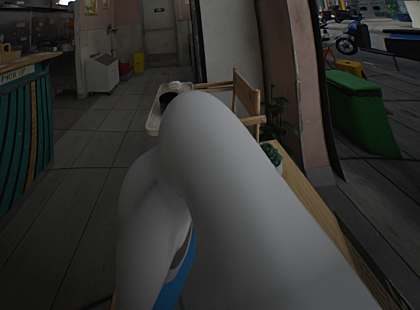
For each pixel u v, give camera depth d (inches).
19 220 27.72
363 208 25.74
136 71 117.81
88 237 24.21
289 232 2.02
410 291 20.95
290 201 2.32
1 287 22.90
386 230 24.20
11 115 27.79
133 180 4.79
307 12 34.81
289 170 14.23
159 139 4.05
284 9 36.27
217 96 44.74
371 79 62.73
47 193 30.40
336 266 1.98
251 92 25.11
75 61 79.58
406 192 28.16
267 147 15.12
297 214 2.21
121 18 134.52
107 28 119.04
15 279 22.99
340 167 28.97
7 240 26.13
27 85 32.36
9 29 98.12
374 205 26.19
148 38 136.76
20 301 21.66
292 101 33.26
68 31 173.96
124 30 132.86
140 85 94.67
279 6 38.26
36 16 126.98
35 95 34.10
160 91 35.93
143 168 5.16
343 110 37.59
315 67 32.59
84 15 88.72
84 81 79.75
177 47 131.03
